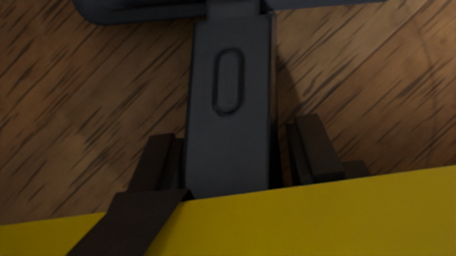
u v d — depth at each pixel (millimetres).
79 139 164
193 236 61
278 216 63
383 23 153
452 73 152
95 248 56
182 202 70
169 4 149
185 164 126
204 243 59
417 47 153
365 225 59
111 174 164
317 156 116
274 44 140
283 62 157
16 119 166
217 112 131
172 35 160
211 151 127
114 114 163
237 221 63
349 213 62
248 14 140
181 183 125
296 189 70
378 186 68
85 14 151
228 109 130
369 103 155
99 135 164
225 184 123
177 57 160
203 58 137
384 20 153
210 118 130
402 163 155
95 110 163
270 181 124
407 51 153
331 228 59
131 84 162
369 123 155
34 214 167
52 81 164
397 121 154
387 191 66
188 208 68
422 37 152
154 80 161
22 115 166
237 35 138
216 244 59
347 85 155
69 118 164
